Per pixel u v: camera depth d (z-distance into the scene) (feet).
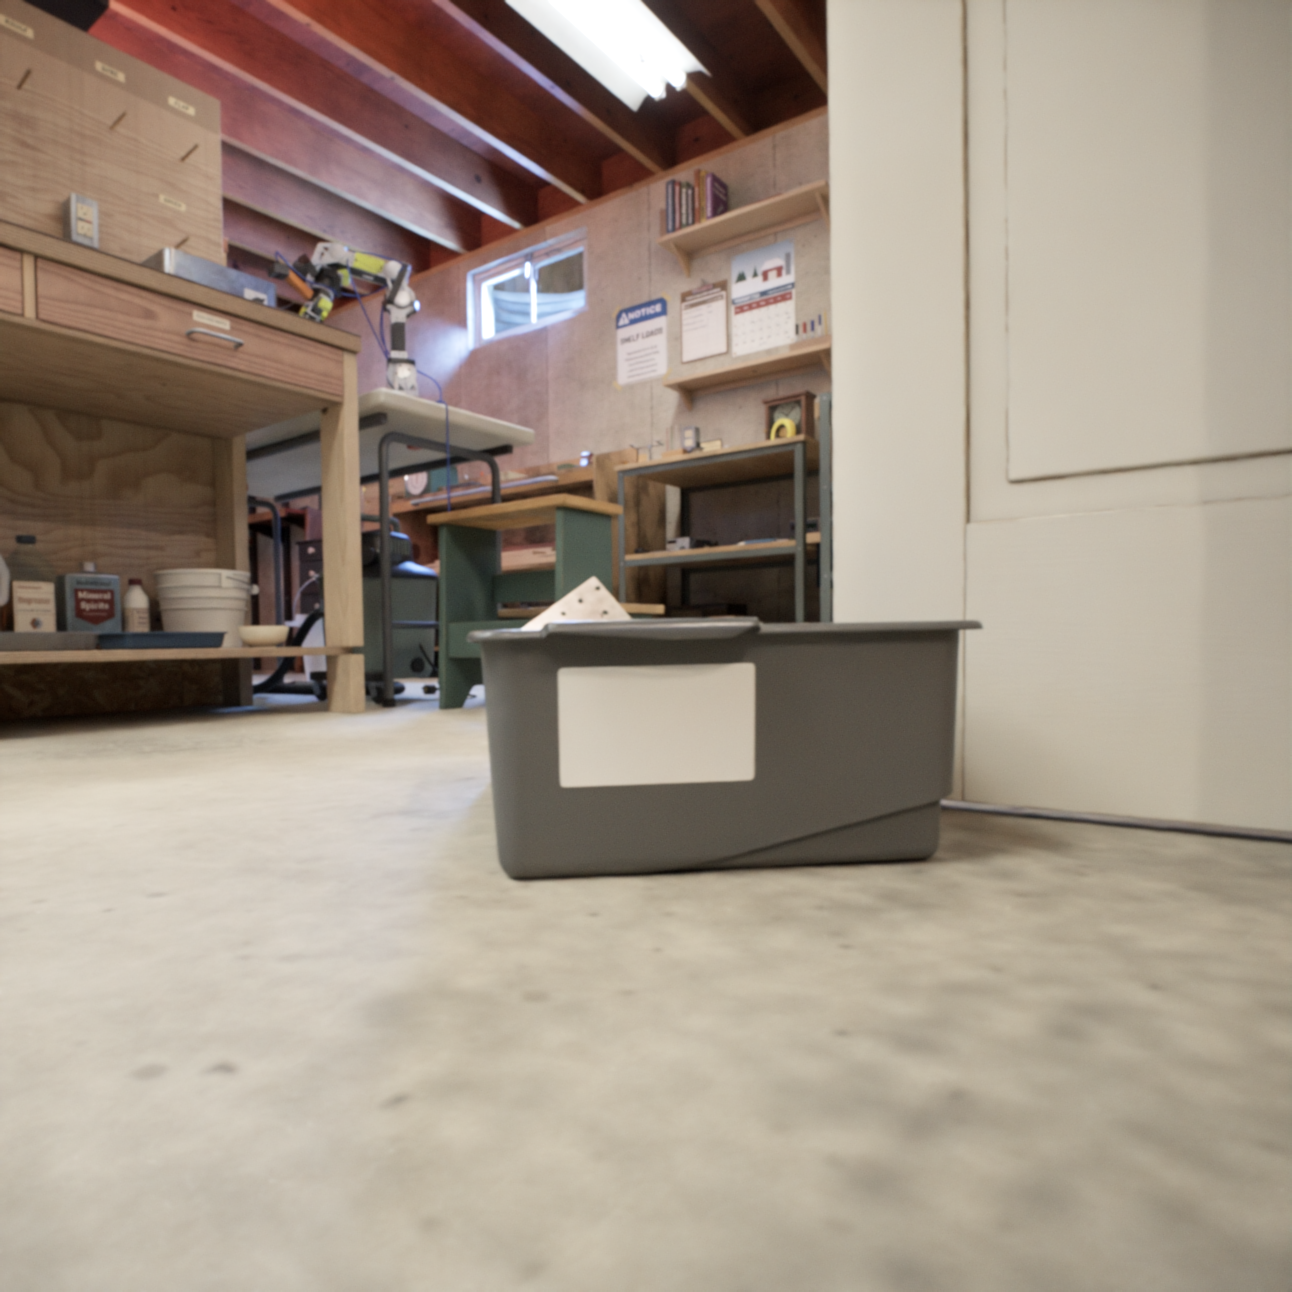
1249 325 1.843
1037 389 2.118
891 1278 0.616
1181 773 1.966
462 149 12.894
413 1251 0.657
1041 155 2.077
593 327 13.348
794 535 10.647
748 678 1.684
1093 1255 0.632
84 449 6.362
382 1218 0.696
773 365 11.193
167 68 10.617
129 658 5.020
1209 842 1.899
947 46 2.186
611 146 13.035
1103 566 2.044
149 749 4.111
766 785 1.710
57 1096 0.892
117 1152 0.791
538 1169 0.761
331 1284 0.622
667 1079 0.918
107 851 2.010
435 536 14.590
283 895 1.635
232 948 1.345
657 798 1.698
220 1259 0.648
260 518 17.118
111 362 5.057
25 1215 0.699
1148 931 1.335
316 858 1.923
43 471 6.142
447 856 1.927
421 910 1.532
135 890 1.677
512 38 9.768
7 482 5.957
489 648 1.676
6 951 1.334
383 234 15.129
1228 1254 0.627
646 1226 0.682
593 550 5.947
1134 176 1.959
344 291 17.681
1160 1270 0.613
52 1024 1.069
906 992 1.130
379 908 1.547
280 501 9.843
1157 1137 0.780
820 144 10.910
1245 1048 0.944
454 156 12.767
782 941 1.339
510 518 6.213
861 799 1.727
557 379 13.855
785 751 1.706
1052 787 2.141
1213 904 1.460
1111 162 1.985
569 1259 0.646
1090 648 2.071
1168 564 1.960
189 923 1.470
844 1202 0.704
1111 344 2.011
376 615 7.233
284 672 8.453
